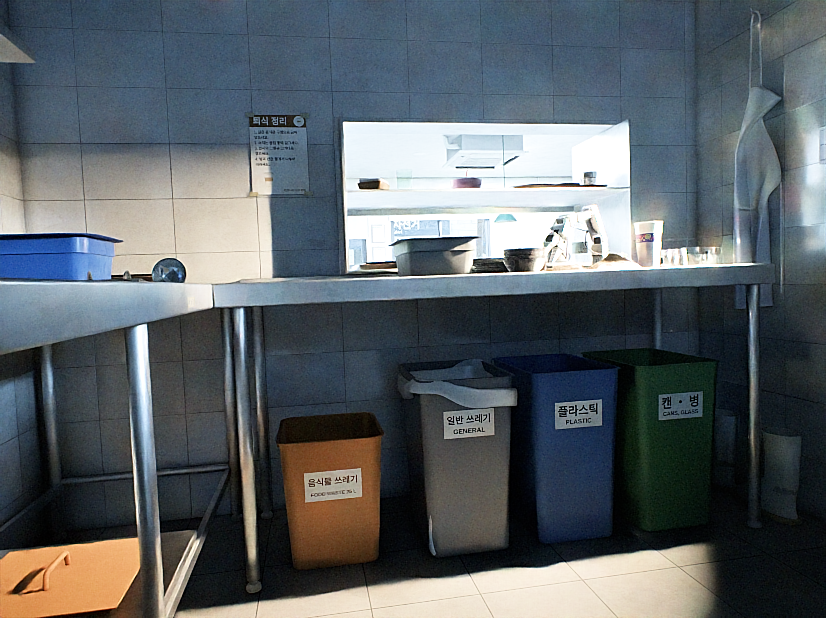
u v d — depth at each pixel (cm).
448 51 219.9
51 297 56.1
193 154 205.5
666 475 184.3
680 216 240.3
